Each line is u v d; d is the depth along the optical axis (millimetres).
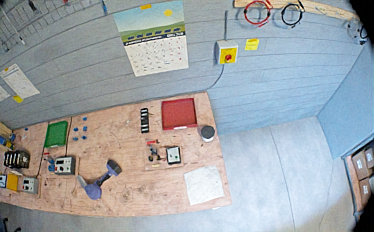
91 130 1169
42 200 937
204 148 1019
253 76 1142
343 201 1245
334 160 1509
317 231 1180
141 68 987
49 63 823
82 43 774
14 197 948
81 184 937
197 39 863
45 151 1129
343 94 1266
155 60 951
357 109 1082
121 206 901
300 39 861
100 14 665
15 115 1137
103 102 1198
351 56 948
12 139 1217
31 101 1048
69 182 994
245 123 1718
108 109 1237
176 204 882
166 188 931
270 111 1577
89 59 871
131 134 1118
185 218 1510
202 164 974
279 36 852
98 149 1091
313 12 662
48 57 787
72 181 997
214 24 789
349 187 1298
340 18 651
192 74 1079
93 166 1036
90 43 786
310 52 951
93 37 761
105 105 1229
